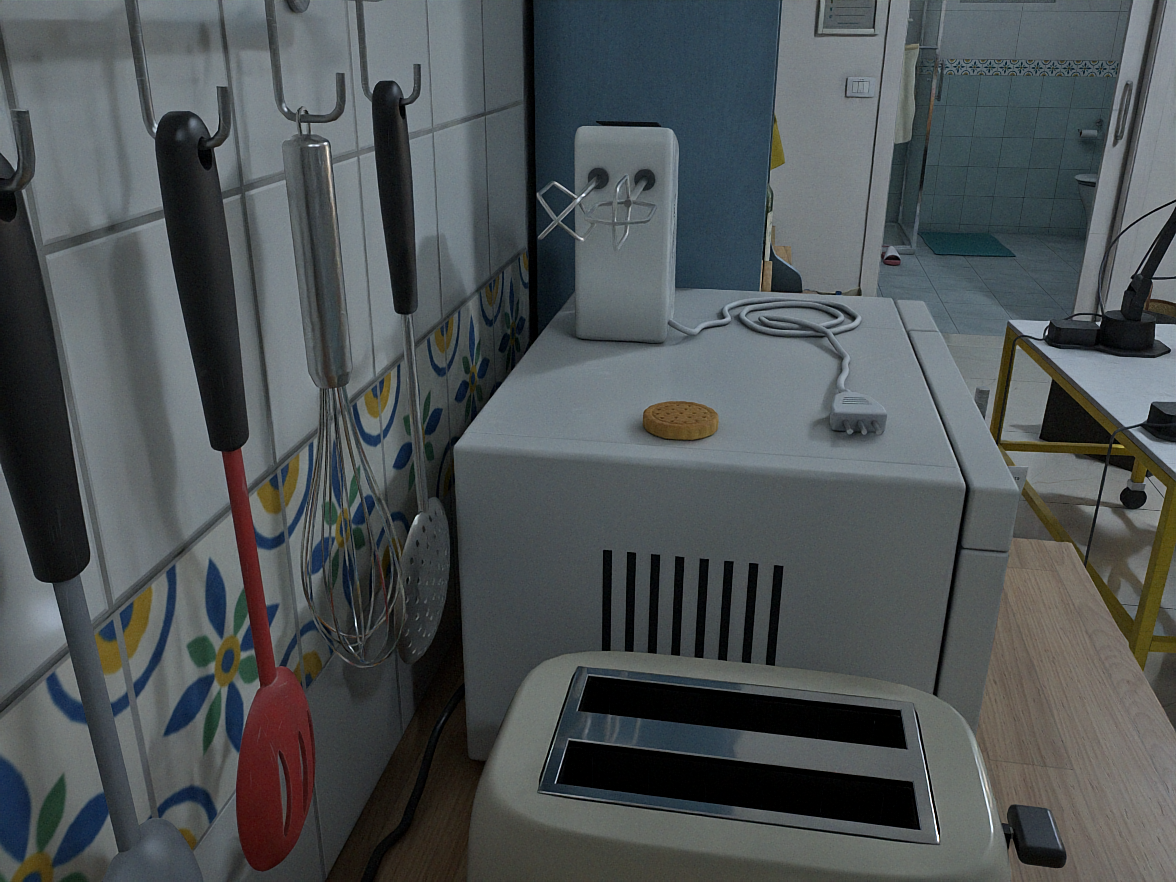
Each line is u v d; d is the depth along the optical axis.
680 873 0.450
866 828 0.461
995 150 7.042
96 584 0.413
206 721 0.504
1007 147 7.022
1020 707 0.851
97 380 0.404
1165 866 0.691
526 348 1.135
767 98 1.040
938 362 0.844
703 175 1.080
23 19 0.351
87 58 0.385
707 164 1.075
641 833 0.459
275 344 0.551
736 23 1.020
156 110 0.430
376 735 0.750
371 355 0.688
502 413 0.724
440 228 0.813
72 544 0.298
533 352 0.857
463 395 0.904
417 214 0.758
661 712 0.569
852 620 0.666
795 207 4.604
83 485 0.400
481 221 0.927
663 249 0.844
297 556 0.593
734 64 1.034
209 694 0.505
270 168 0.531
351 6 0.616
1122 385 2.435
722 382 0.789
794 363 0.833
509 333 1.054
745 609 0.677
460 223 0.865
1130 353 2.641
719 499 0.651
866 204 4.545
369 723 0.734
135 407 0.430
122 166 0.410
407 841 0.709
